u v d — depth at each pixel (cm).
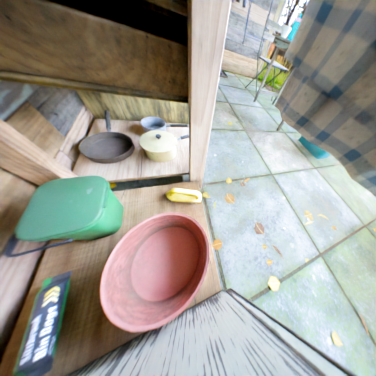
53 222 27.9
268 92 180.3
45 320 27.6
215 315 28.2
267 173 98.9
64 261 36.5
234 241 61.8
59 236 28.1
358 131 15.1
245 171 93.3
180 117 83.1
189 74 28.6
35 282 32.9
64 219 28.8
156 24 47.4
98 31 22.1
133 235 37.8
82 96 59.1
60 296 30.6
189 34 23.4
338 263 70.3
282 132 151.6
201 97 31.9
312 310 54.0
